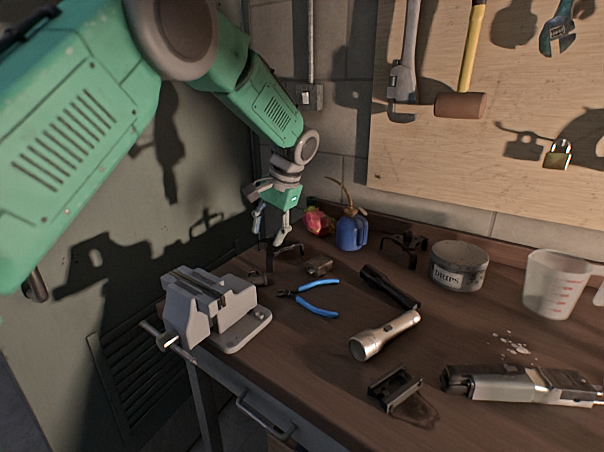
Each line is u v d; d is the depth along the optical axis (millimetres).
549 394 471
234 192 1214
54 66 217
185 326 545
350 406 487
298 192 653
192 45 293
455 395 499
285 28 1000
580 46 619
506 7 662
